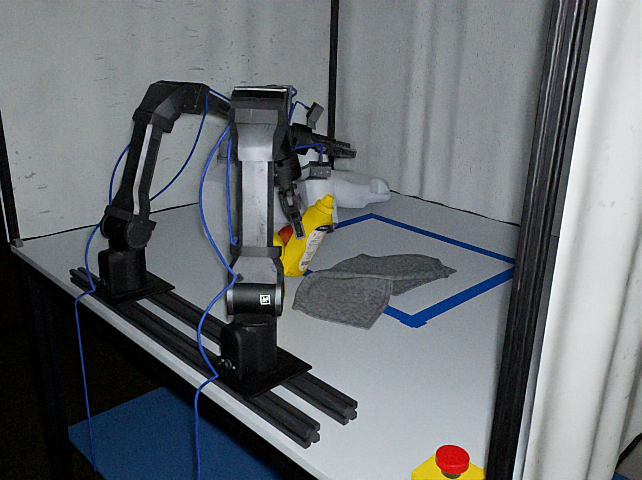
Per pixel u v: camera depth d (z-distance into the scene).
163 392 1.995
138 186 1.210
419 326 1.221
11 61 1.482
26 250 1.542
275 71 2.039
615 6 0.479
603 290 0.636
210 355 1.042
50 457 1.790
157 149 1.229
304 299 1.295
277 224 1.778
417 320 1.245
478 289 1.393
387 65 2.039
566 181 1.690
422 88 1.971
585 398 0.683
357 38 2.104
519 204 1.821
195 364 1.048
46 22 1.515
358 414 0.950
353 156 1.576
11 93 1.503
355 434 0.905
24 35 1.483
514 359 0.574
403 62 1.995
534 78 1.702
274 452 0.938
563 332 0.603
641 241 0.690
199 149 1.910
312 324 1.218
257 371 0.975
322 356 1.106
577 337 0.638
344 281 1.377
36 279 1.526
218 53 1.879
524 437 0.911
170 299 1.236
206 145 1.924
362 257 1.504
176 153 1.864
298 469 0.905
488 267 1.517
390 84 2.051
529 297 0.547
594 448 0.773
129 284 1.246
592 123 0.504
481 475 0.755
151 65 1.736
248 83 1.971
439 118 1.947
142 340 1.145
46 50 1.531
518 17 1.687
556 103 0.492
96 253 1.535
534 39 1.676
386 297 1.312
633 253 0.660
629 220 0.621
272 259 0.934
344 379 1.039
